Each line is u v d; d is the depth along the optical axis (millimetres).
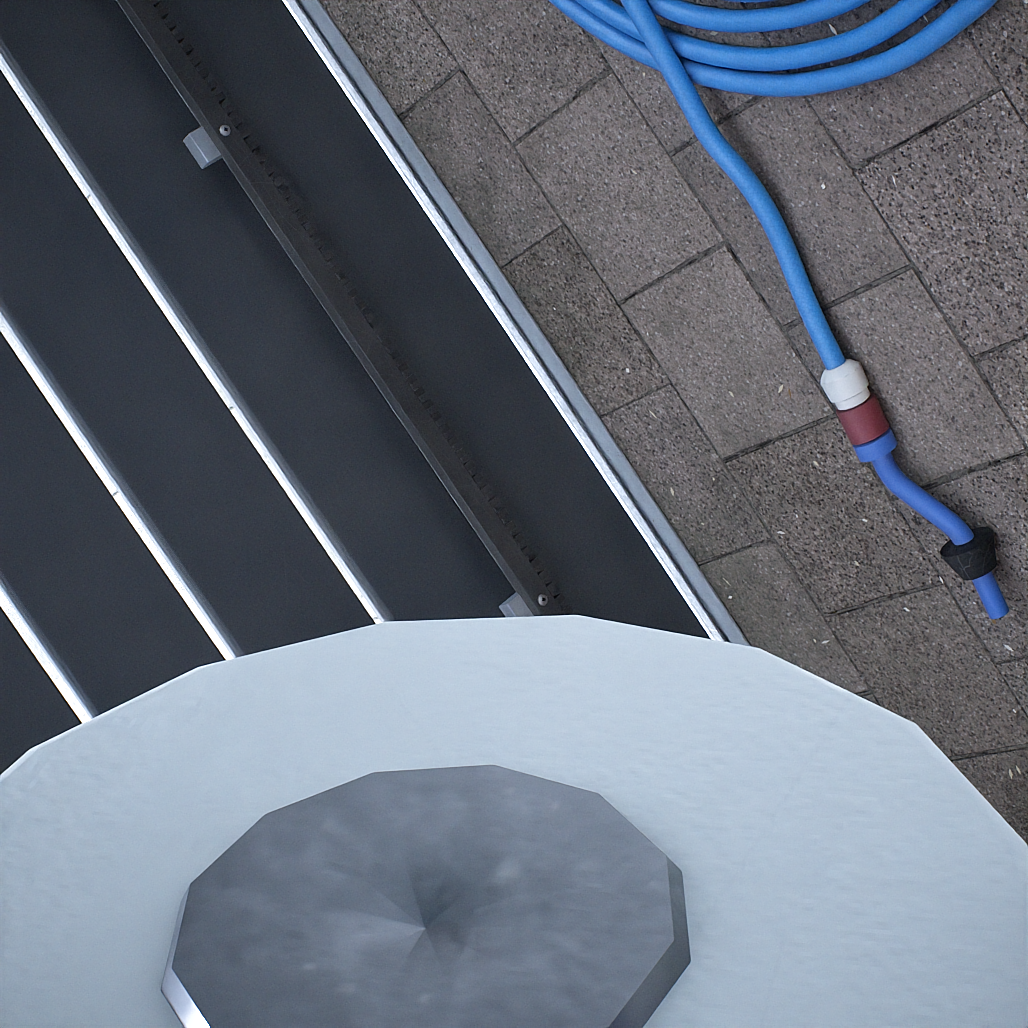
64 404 1570
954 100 1297
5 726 1483
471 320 1736
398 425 1706
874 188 1393
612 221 1623
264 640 1603
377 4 1683
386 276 1704
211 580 1592
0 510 1518
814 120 1399
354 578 1669
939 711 1670
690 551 1803
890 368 1485
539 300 1755
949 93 1296
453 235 1782
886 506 1575
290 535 1635
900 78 1320
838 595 1683
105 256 1606
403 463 1701
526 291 1762
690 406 1685
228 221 1668
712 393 1654
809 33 1356
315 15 1748
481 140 1686
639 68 1498
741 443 1663
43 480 1540
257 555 1616
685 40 1427
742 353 1598
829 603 1698
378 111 1762
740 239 1525
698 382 1659
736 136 1465
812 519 1652
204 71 1630
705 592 1815
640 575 1766
